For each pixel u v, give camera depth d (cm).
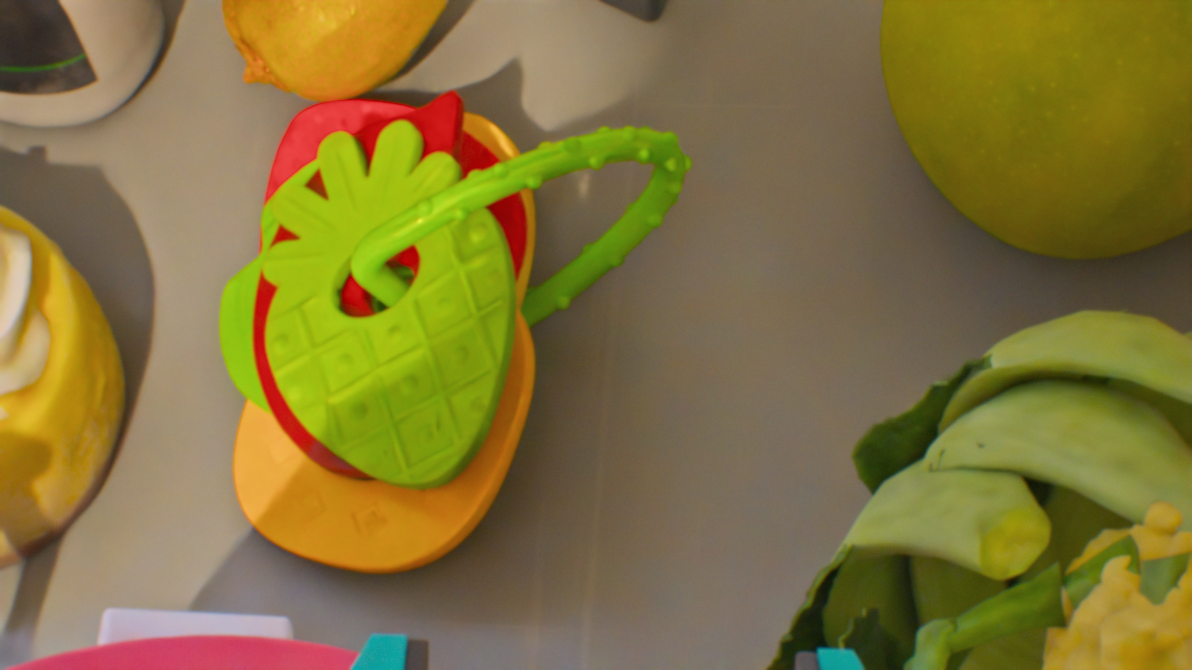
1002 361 40.7
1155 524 37.4
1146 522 37.5
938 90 50.1
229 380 55.6
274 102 58.8
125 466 54.8
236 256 57.0
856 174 56.8
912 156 56.9
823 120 57.5
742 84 58.1
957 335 54.7
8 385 50.8
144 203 57.9
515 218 53.9
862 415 54.0
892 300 55.3
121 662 32.7
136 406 55.5
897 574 43.1
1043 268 55.3
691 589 52.5
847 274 55.6
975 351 54.5
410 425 50.3
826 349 54.8
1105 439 38.6
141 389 55.7
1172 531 37.2
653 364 55.0
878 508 40.8
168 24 60.1
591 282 54.4
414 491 51.7
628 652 52.0
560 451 54.2
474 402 49.8
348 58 55.7
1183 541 36.7
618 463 54.0
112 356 54.4
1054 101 48.0
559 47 58.9
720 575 52.6
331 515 52.4
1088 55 47.4
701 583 52.6
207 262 57.0
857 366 54.6
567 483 53.9
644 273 56.0
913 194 56.4
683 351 55.1
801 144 57.2
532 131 57.9
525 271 54.2
